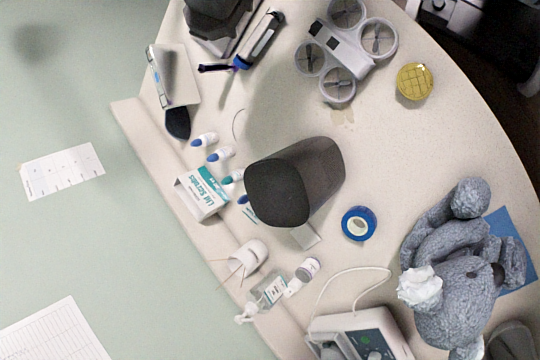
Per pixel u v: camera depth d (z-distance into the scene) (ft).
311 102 1.216
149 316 1.520
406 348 1.101
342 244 1.358
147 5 3.860
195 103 1.782
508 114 1.933
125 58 2.790
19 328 1.080
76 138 1.959
